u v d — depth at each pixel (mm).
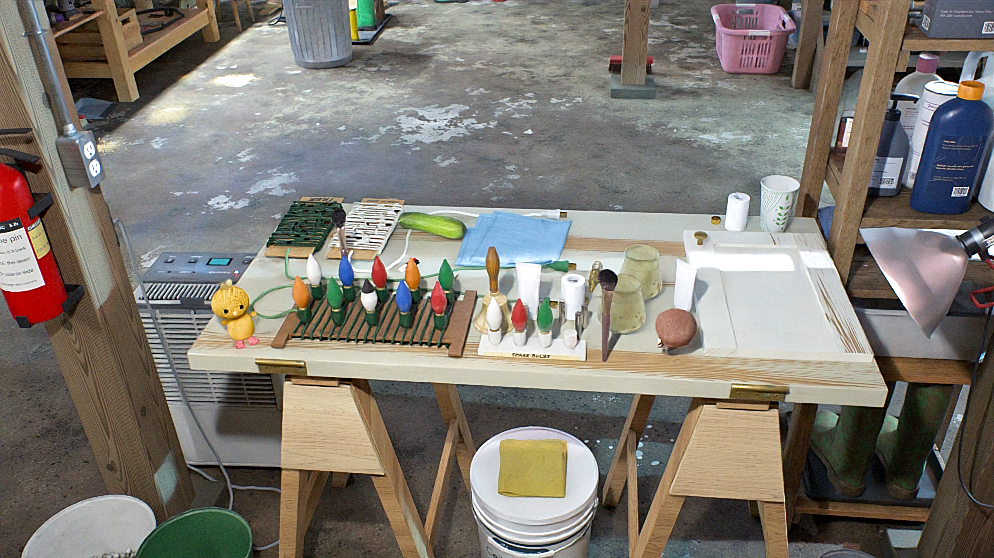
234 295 1468
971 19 1467
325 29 5438
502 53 5754
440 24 6424
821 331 1474
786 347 1426
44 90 1579
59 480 2406
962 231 1946
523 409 2614
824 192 3831
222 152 4413
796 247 1721
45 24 1575
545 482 1835
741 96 4918
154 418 2027
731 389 1386
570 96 4995
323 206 1904
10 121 1554
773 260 1683
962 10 1461
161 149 4470
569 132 4520
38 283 1625
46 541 1935
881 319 1854
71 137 1623
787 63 5410
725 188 3893
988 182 1676
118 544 2059
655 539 1655
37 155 1587
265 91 5217
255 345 1504
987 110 1569
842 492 2137
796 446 2011
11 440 2556
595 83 5180
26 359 2906
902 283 1302
